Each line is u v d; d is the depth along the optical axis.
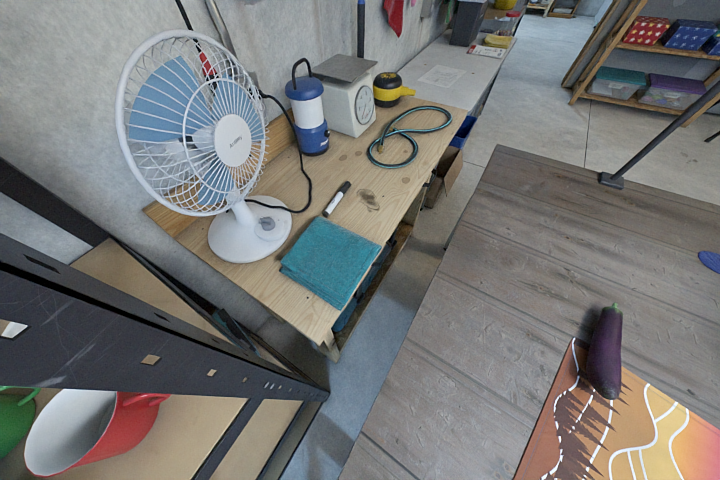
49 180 0.396
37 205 0.387
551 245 0.654
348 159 0.762
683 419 0.429
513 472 0.400
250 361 0.261
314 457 0.940
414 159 0.748
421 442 0.427
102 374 0.123
